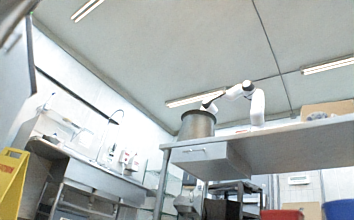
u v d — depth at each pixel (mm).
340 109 1320
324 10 2104
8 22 425
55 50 2979
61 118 2900
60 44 3064
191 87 3675
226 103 3916
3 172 1217
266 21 2378
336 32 2295
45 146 2087
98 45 3116
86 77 3389
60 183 2145
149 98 4148
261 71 3091
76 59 3252
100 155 3345
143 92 4006
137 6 2472
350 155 1240
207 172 1539
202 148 1360
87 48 3196
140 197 3010
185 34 2745
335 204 866
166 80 3612
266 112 3962
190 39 2804
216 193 3001
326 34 2348
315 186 2932
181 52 3028
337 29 2259
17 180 1295
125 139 3864
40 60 2758
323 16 2165
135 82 3779
